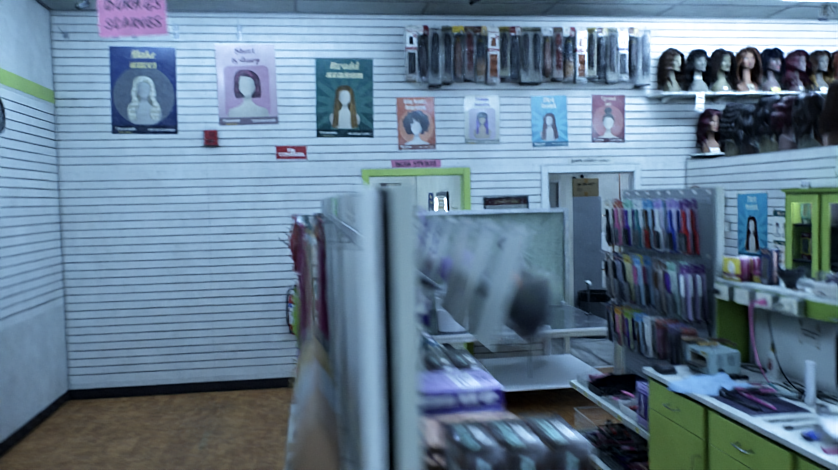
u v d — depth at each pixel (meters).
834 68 7.640
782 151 6.137
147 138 6.940
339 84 7.166
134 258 6.977
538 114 7.463
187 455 5.346
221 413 6.395
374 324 1.239
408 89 7.279
